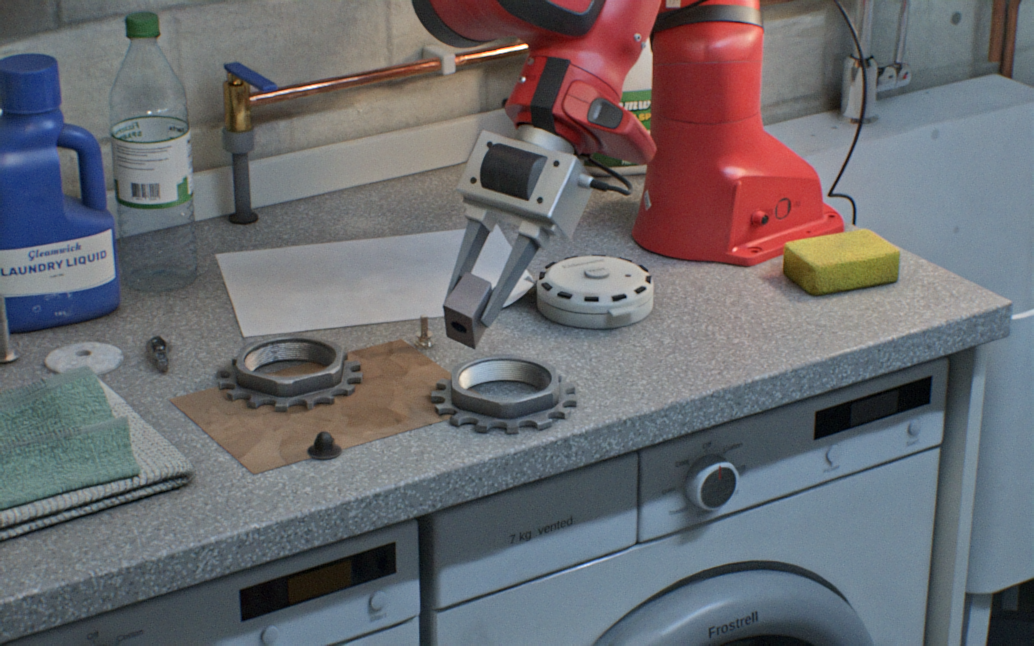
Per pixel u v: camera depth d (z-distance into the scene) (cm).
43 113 209.5
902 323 217.7
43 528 181.9
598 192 249.4
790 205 235.2
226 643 191.5
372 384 205.5
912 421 228.3
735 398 206.4
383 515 189.0
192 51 236.0
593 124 190.4
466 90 256.4
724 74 225.1
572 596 212.0
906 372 225.7
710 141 227.8
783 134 278.3
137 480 185.1
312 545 186.0
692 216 230.6
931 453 232.4
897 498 232.0
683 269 229.8
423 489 190.3
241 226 240.4
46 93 208.8
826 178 274.3
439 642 205.1
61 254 214.0
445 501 192.1
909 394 226.8
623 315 216.5
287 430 197.3
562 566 209.5
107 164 235.3
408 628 202.5
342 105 248.2
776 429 218.3
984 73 300.4
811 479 223.5
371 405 201.7
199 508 184.8
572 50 192.6
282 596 192.9
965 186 287.4
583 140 194.4
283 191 246.1
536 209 190.2
